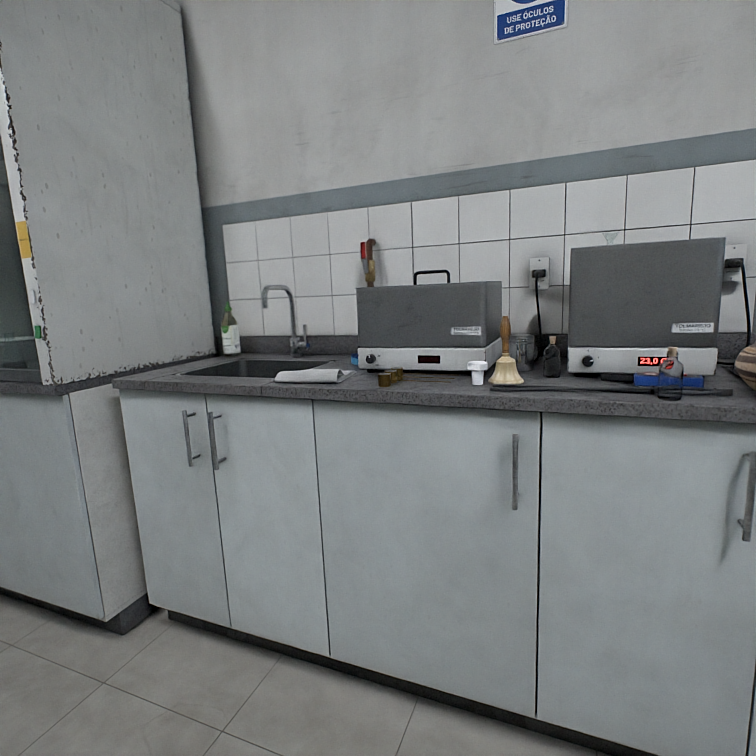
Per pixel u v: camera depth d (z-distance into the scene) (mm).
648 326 1078
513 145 1455
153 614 1744
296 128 1724
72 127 1427
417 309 1263
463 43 1458
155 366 1736
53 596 1640
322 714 1299
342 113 1647
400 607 1228
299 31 1655
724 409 855
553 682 1100
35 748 1238
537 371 1268
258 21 1707
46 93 1354
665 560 958
